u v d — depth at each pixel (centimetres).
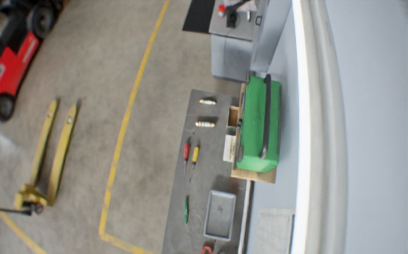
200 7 297.1
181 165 127.1
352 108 32.7
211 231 113.6
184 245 110.5
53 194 188.2
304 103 45.7
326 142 36.8
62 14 307.6
